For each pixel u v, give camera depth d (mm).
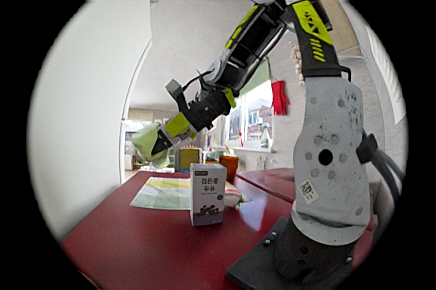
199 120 223
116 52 181
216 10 513
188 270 58
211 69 219
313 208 51
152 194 229
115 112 300
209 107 222
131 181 272
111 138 292
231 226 151
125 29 151
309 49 54
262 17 116
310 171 61
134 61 330
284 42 671
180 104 228
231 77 208
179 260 71
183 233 124
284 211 181
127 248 58
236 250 95
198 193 150
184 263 68
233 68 203
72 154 96
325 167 51
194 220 146
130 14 115
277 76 849
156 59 1181
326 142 52
